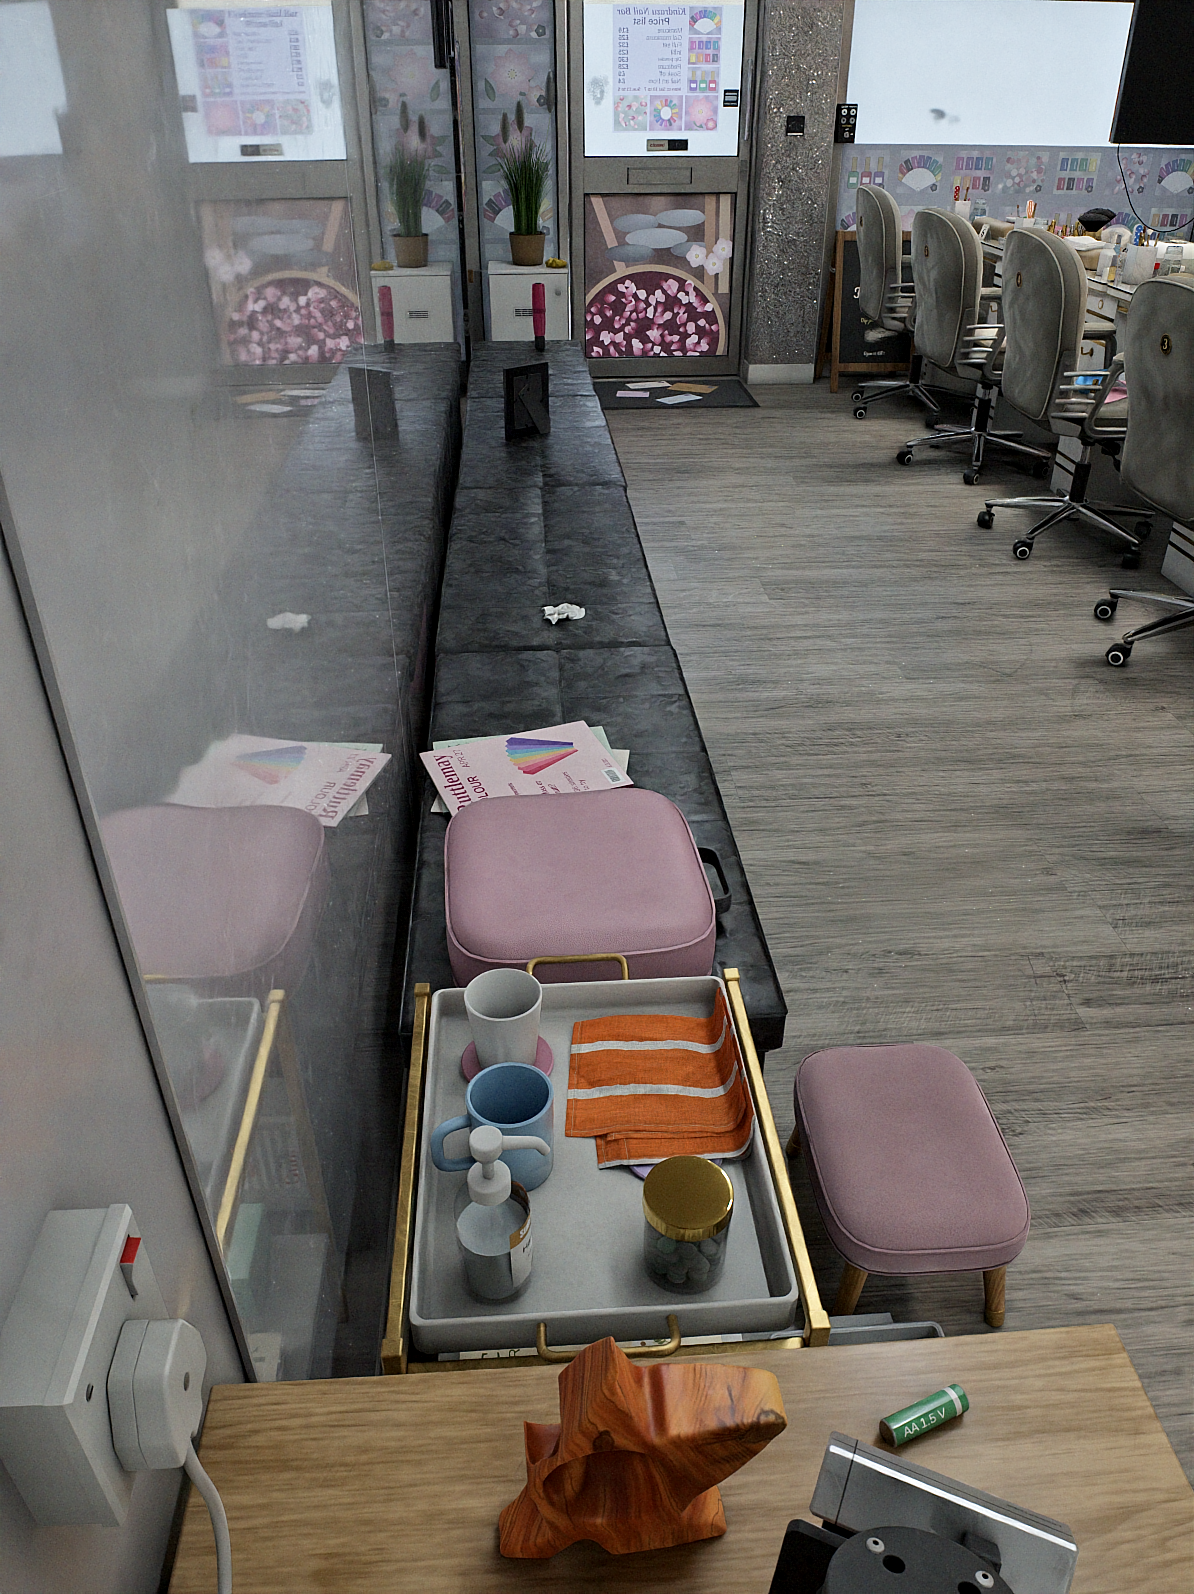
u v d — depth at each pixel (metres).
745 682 3.046
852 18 5.301
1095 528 4.094
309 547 1.062
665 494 4.421
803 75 5.286
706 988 1.199
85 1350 0.411
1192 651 3.210
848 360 5.813
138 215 0.598
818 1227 1.601
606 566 2.586
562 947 1.321
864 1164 1.434
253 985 0.788
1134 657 3.176
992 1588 0.338
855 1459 0.412
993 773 2.646
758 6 5.289
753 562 3.798
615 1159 1.031
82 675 0.504
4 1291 0.421
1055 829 2.448
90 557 0.518
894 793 2.573
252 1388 0.628
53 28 0.487
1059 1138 1.732
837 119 5.470
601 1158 1.036
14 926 0.445
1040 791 2.579
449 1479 0.586
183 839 0.643
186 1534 0.562
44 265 0.474
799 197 5.564
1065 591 3.586
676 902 1.373
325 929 1.069
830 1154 1.454
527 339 5.624
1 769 0.439
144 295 0.605
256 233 0.880
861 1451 0.420
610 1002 1.200
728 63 5.407
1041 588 3.607
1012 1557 0.390
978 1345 0.648
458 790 1.735
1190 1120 1.759
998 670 3.106
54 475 0.479
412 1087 1.080
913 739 2.782
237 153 0.824
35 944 0.463
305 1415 0.615
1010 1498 0.576
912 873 2.315
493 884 1.409
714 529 4.077
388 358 1.788
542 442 3.470
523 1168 0.987
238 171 0.825
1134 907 2.216
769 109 5.353
